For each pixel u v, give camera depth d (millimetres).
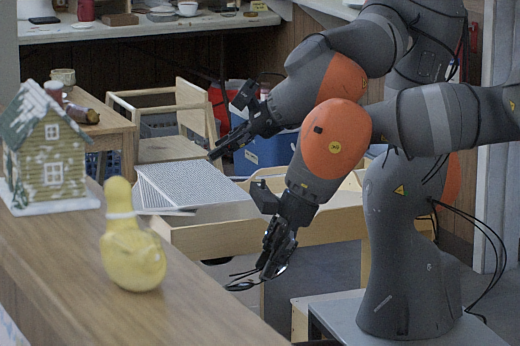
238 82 7429
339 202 5008
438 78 3304
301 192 2729
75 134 1434
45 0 6876
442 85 2718
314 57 2971
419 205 3377
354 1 6039
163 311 1185
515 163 5605
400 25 3144
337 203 5006
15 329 1401
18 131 1424
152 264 1195
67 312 1182
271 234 2806
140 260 1197
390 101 2767
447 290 3532
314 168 2710
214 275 4598
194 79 7524
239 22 6928
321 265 5776
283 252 2742
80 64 7450
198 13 6948
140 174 4969
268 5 6914
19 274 1308
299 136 2742
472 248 5734
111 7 7216
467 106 2694
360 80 2982
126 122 5026
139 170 4991
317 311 3615
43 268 1282
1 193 1477
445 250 5930
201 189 4774
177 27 6796
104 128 4944
